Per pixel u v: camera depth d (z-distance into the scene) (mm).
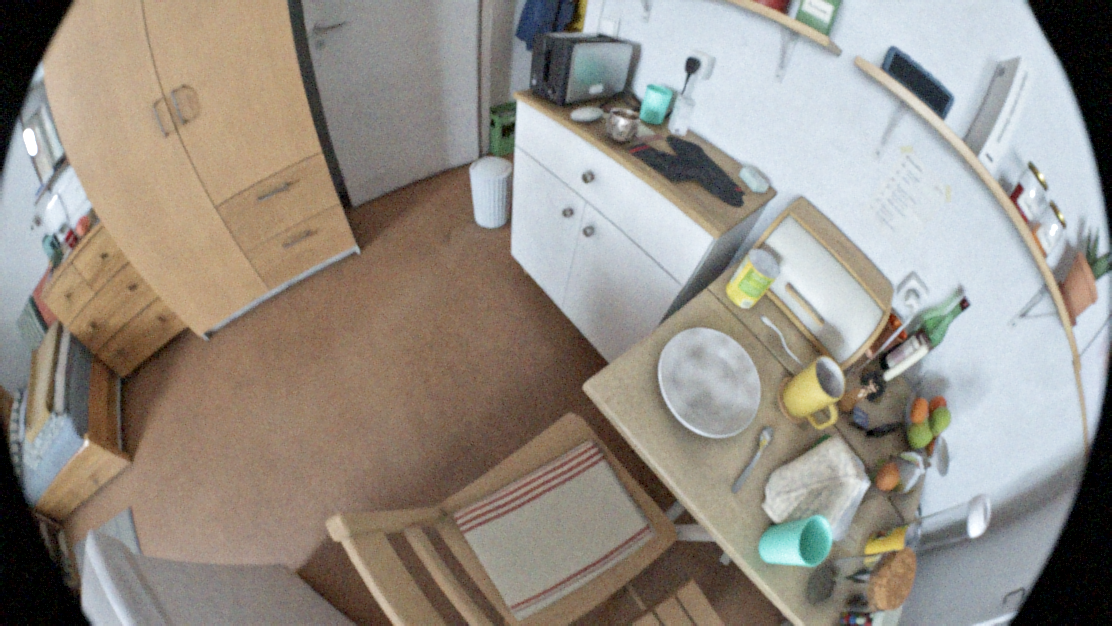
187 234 815
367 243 1614
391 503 958
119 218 510
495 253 1650
